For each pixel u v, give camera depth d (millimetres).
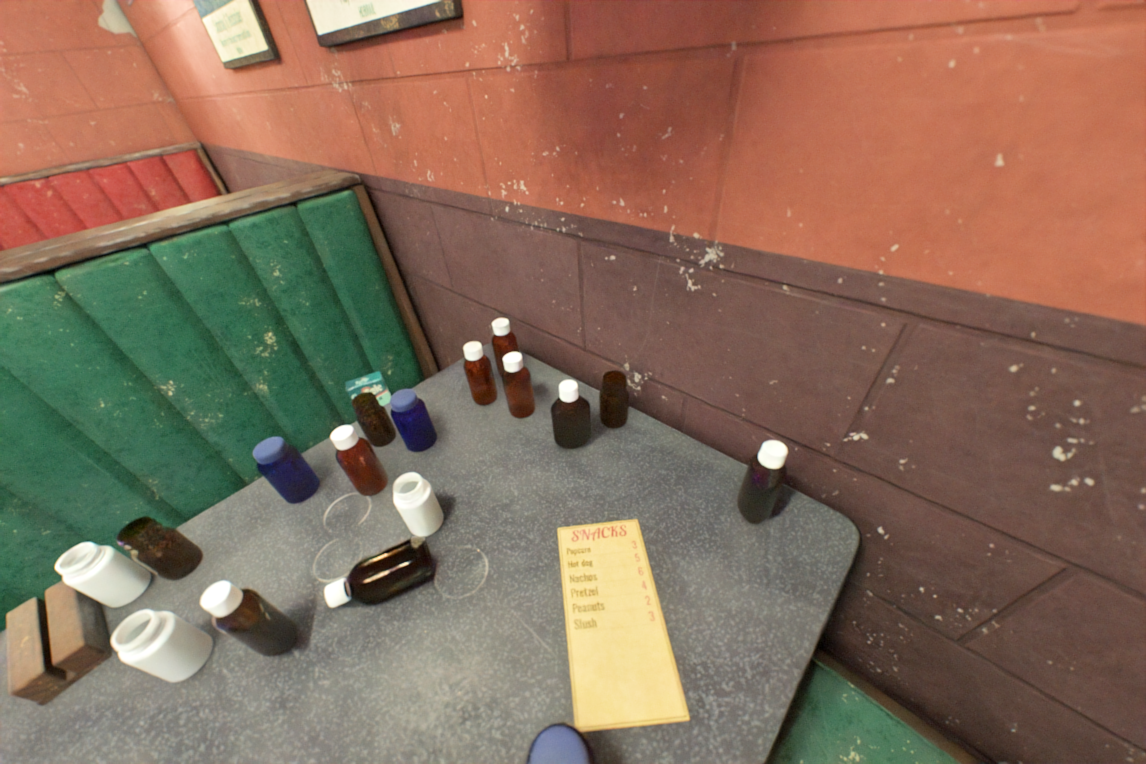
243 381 959
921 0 278
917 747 563
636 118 454
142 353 805
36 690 430
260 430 1020
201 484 970
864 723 587
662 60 406
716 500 549
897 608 553
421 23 583
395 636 458
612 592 469
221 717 415
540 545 524
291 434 1088
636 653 420
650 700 389
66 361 731
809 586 455
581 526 536
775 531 508
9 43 1587
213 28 1117
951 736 605
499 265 784
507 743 377
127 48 1790
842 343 426
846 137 340
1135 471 324
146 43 1751
